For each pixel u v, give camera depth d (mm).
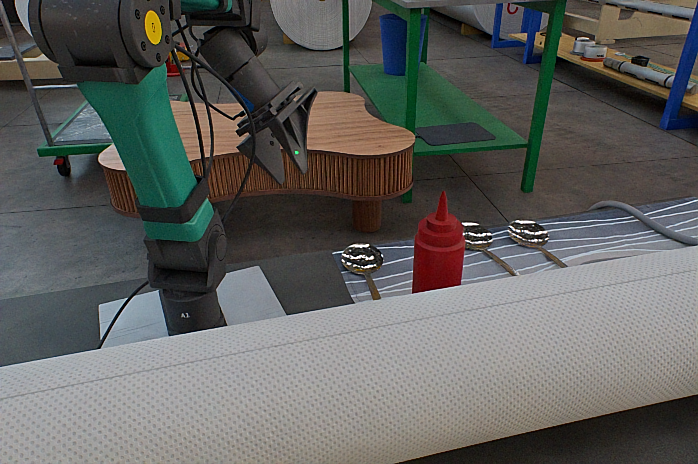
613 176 2539
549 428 548
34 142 3130
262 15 7677
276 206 2345
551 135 3053
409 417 412
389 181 1900
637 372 455
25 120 3501
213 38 675
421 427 417
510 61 4730
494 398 427
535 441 535
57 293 774
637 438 537
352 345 421
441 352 424
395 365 415
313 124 2122
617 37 5285
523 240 867
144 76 458
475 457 520
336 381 404
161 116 510
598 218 932
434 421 419
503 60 4774
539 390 435
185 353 412
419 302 462
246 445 386
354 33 5323
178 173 553
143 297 743
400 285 770
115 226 2214
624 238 870
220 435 382
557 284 480
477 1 1925
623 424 552
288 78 4390
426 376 416
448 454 523
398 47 3366
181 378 394
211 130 680
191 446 378
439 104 2882
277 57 5127
